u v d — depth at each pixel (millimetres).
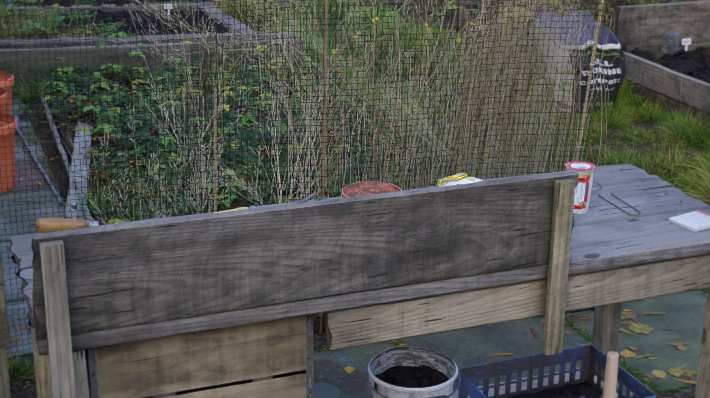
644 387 2924
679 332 4016
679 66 6537
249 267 2209
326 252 2257
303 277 2257
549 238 2436
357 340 2368
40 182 5384
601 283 2544
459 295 2421
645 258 2550
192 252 2158
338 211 2238
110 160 5532
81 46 6895
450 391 2830
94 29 7914
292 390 2386
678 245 2575
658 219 2723
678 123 6109
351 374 3708
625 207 2792
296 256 2237
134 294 2144
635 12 6855
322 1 9503
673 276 2611
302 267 2251
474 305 2443
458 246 2361
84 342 2144
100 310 2130
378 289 2336
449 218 2332
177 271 2160
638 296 2593
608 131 6245
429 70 7482
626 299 2583
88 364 2211
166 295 2167
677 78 6376
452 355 3838
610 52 6365
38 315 2094
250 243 2195
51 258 2043
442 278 2375
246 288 2220
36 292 2075
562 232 2417
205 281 2186
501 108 4150
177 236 2136
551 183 2393
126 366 2236
